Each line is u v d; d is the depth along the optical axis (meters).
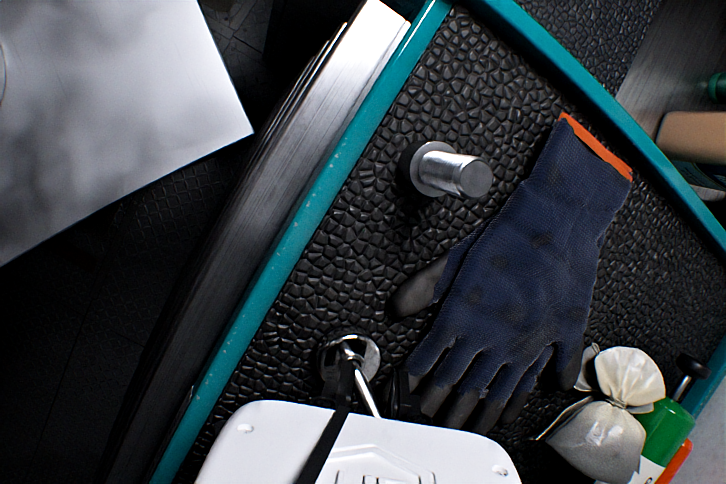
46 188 0.312
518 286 0.264
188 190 1.155
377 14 0.263
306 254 0.249
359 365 0.252
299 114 0.267
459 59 0.244
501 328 0.265
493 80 0.251
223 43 1.088
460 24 0.239
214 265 0.275
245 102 1.139
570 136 0.249
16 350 1.120
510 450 0.327
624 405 0.286
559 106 0.266
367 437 0.135
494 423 0.285
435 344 0.257
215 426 0.159
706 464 0.346
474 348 0.265
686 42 0.382
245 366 0.256
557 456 0.345
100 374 1.204
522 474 0.339
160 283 1.192
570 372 0.292
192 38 0.316
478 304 0.257
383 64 0.248
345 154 0.245
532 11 0.332
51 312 1.127
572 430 0.285
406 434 0.140
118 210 1.119
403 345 0.278
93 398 1.214
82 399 1.206
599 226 0.269
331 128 0.274
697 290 0.344
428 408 0.266
